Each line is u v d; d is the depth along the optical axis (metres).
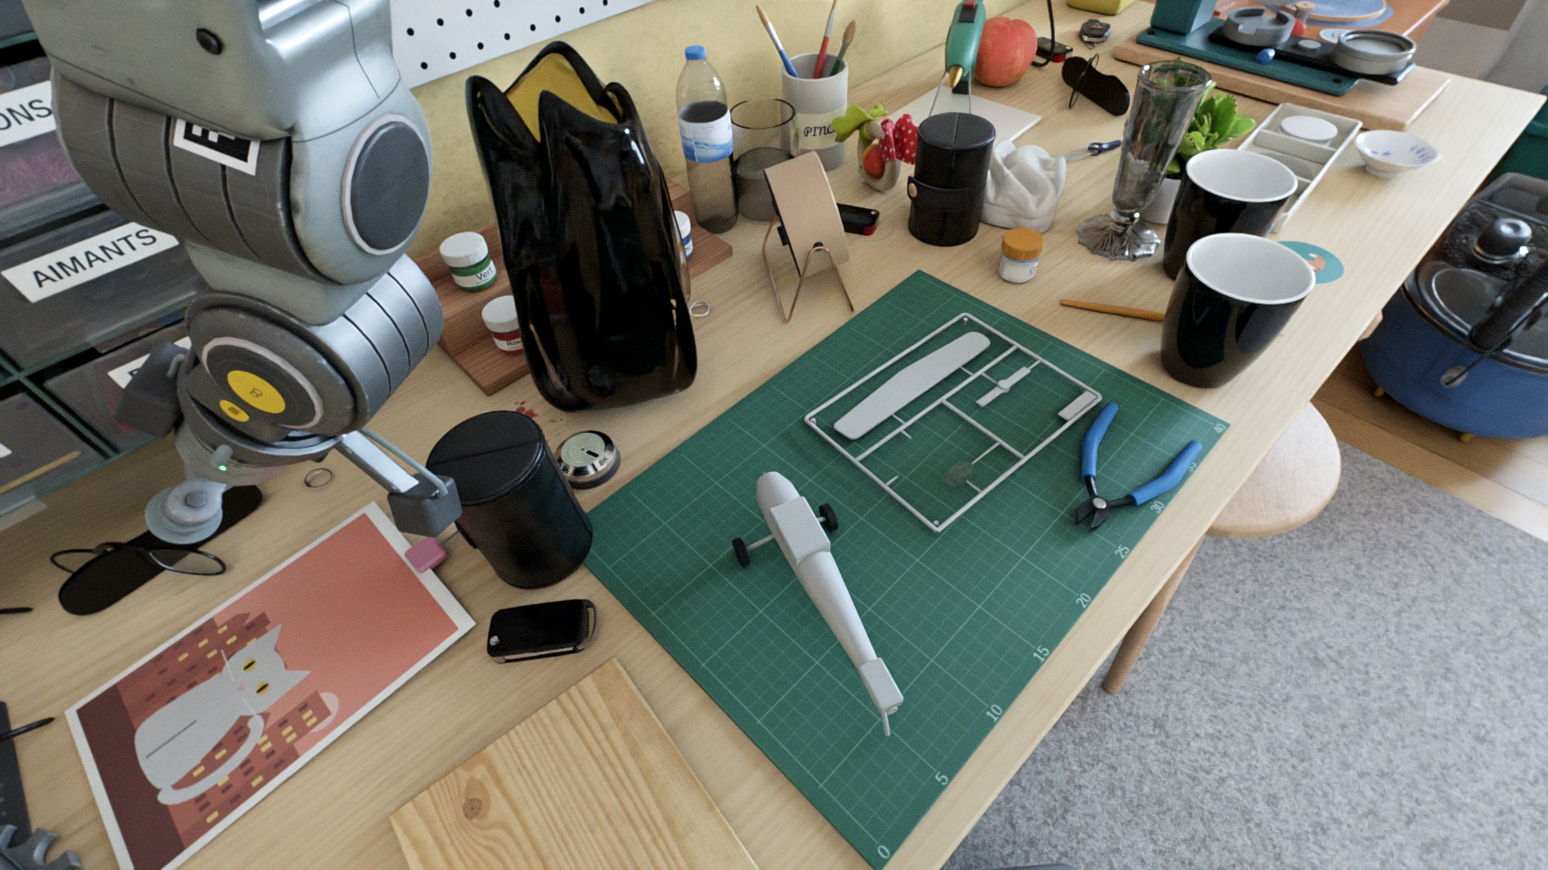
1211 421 0.552
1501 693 1.121
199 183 0.202
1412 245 0.685
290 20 0.186
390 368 0.281
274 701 0.442
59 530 0.544
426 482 0.360
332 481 0.562
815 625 0.458
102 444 0.455
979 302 0.659
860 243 0.734
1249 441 0.541
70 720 0.444
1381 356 1.431
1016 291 0.671
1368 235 0.699
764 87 0.869
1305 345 0.605
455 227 0.695
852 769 0.401
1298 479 0.852
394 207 0.233
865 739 0.411
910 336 0.633
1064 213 0.750
